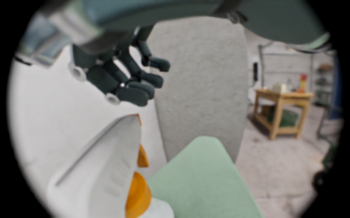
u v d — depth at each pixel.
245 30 2.174
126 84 0.076
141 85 0.078
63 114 0.126
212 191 0.123
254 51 2.359
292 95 0.747
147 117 0.416
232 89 0.297
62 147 0.113
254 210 0.065
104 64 0.059
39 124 0.076
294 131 0.824
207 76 0.324
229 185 0.126
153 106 0.462
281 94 0.850
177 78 0.377
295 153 0.620
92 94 0.195
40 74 0.076
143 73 0.085
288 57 1.774
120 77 0.070
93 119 0.196
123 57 0.072
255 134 1.326
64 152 0.115
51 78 0.099
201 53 0.308
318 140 0.516
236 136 0.331
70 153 0.127
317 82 1.326
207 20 0.259
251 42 2.307
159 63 0.082
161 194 0.129
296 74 1.762
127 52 0.074
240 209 0.076
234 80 0.286
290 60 1.763
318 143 0.480
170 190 0.137
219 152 0.223
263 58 2.245
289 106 2.077
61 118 0.121
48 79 0.093
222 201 0.099
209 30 0.269
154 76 0.085
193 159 0.216
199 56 0.315
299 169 0.418
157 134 0.487
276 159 0.704
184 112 0.407
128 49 0.074
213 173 0.163
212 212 0.085
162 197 0.123
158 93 0.439
